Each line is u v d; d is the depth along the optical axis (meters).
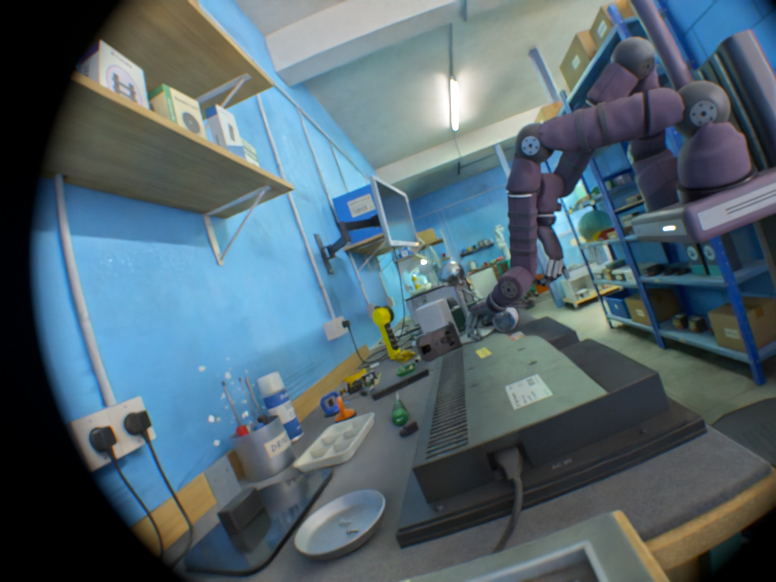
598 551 0.190
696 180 0.698
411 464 0.519
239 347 0.907
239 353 0.898
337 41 2.080
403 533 0.338
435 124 4.476
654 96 0.683
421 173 5.289
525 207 0.908
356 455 0.622
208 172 0.752
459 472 0.370
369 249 2.513
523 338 0.731
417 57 2.972
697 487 0.269
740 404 1.474
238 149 0.885
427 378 0.968
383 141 4.391
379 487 0.481
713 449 0.304
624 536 0.193
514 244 0.965
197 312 0.801
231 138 0.868
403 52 2.834
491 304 0.987
